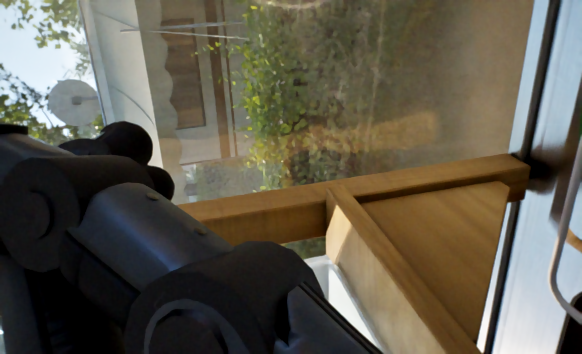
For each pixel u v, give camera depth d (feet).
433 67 9.989
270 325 0.193
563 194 1.639
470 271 1.217
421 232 1.391
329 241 1.550
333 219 1.469
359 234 1.260
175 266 0.216
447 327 0.935
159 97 11.901
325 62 9.833
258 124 9.630
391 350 1.153
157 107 11.995
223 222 1.469
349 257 1.368
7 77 85.828
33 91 83.449
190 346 0.194
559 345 1.752
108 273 0.221
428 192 1.612
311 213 1.538
